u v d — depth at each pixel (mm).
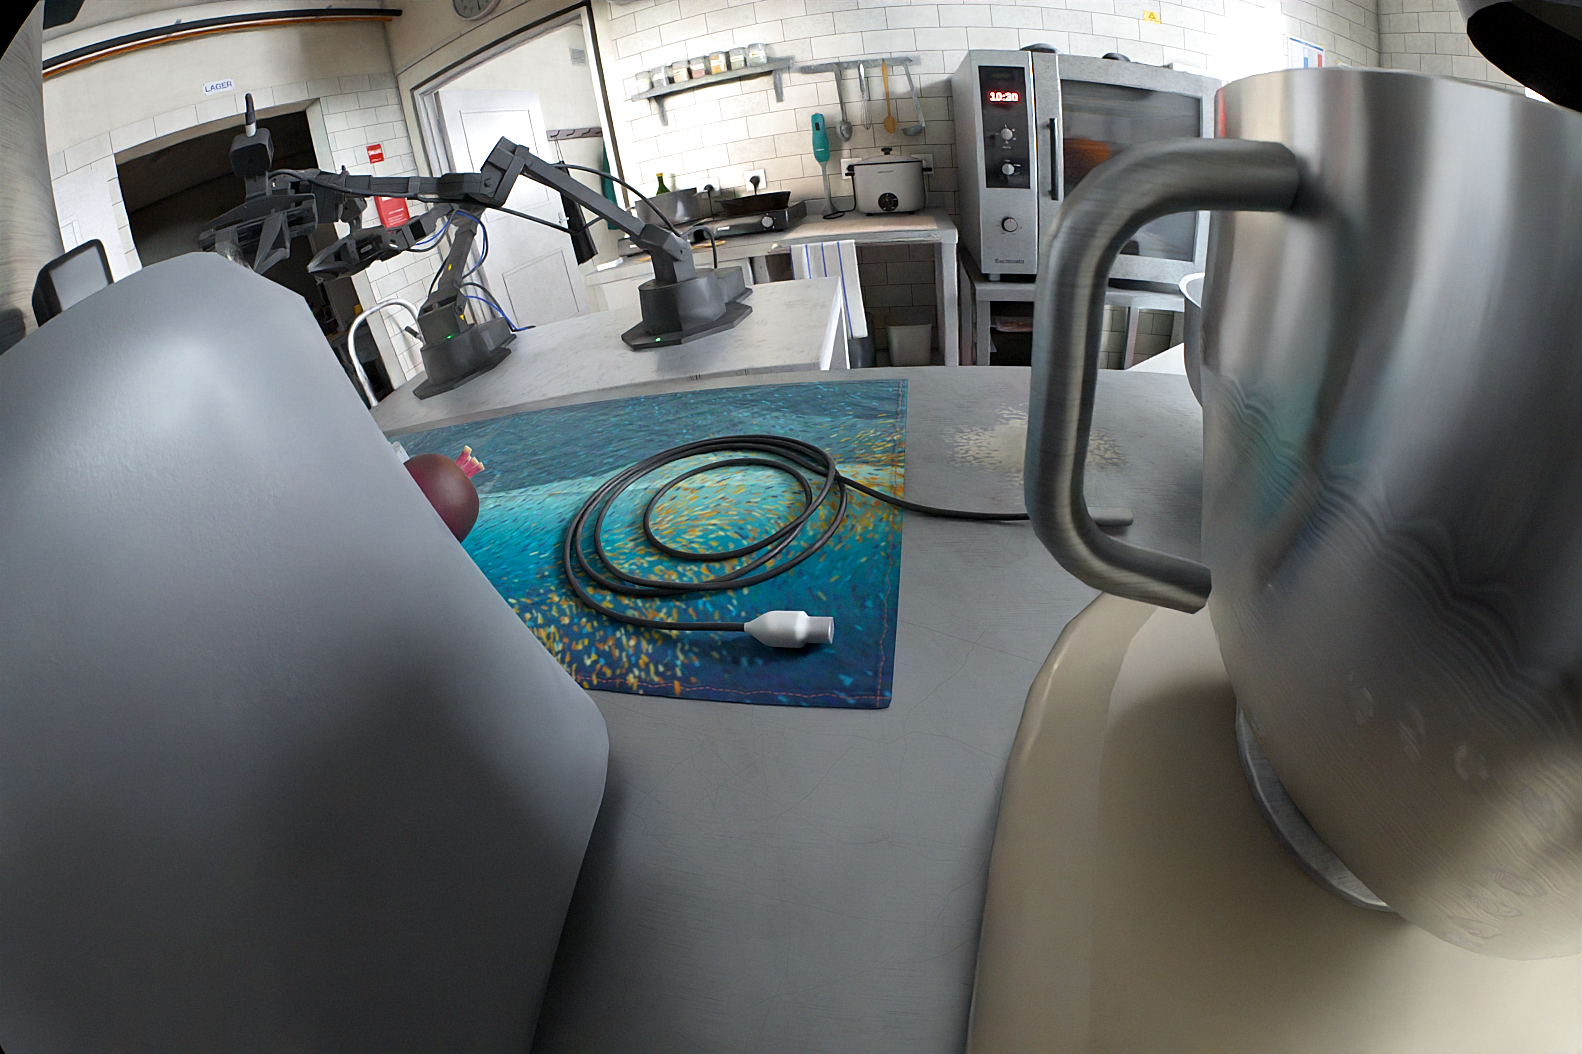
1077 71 1037
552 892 126
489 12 1431
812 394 418
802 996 125
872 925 140
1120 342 2172
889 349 2172
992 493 295
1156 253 1532
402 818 84
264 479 62
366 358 2352
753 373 655
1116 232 55
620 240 1741
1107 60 991
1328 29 929
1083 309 62
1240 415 70
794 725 200
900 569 258
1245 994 76
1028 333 2076
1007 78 1096
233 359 54
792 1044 114
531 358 881
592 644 242
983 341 1642
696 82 1632
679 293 763
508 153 522
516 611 266
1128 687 150
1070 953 98
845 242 1435
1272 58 1144
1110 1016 83
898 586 248
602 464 377
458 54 1567
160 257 1736
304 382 71
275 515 64
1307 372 50
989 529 272
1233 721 133
